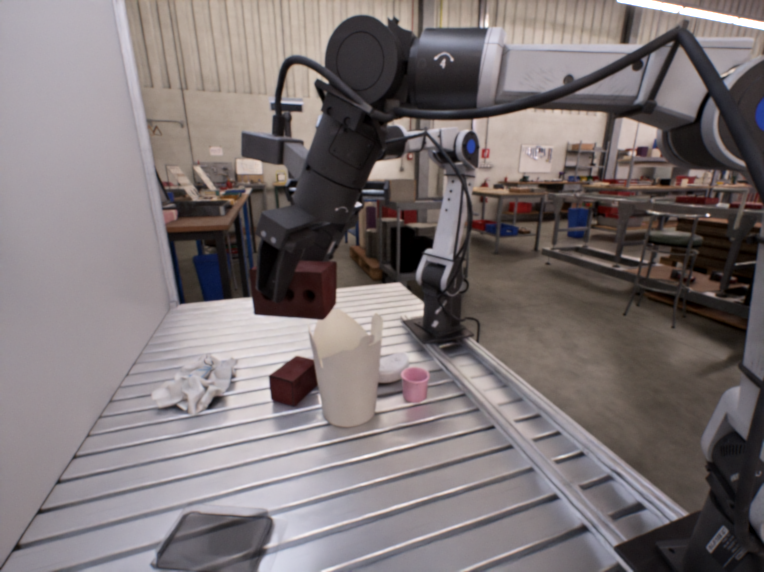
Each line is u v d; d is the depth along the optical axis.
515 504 0.437
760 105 0.193
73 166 0.585
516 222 8.276
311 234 0.318
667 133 0.268
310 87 6.532
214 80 6.083
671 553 0.352
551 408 0.587
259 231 0.290
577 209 6.527
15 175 0.445
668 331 2.709
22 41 0.485
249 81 6.237
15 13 0.476
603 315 3.002
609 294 3.510
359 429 0.562
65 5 0.611
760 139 0.197
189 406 0.586
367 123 0.294
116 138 0.774
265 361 0.759
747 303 2.668
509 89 0.248
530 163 8.394
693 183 6.536
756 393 0.273
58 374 0.491
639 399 1.904
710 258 3.960
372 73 0.260
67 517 0.419
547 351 2.403
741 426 0.293
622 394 1.946
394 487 0.460
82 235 0.592
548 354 2.364
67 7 0.617
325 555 0.379
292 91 6.492
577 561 0.374
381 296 1.150
